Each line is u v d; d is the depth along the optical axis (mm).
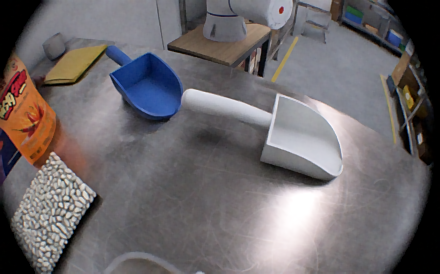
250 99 311
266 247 185
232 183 230
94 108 309
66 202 191
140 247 185
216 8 653
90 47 447
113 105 311
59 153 254
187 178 235
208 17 717
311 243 183
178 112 296
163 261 177
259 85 332
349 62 2108
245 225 201
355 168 235
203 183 231
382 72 2090
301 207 209
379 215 189
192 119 288
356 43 2603
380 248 161
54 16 438
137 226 199
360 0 2286
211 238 193
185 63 374
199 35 797
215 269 173
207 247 187
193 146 261
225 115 235
